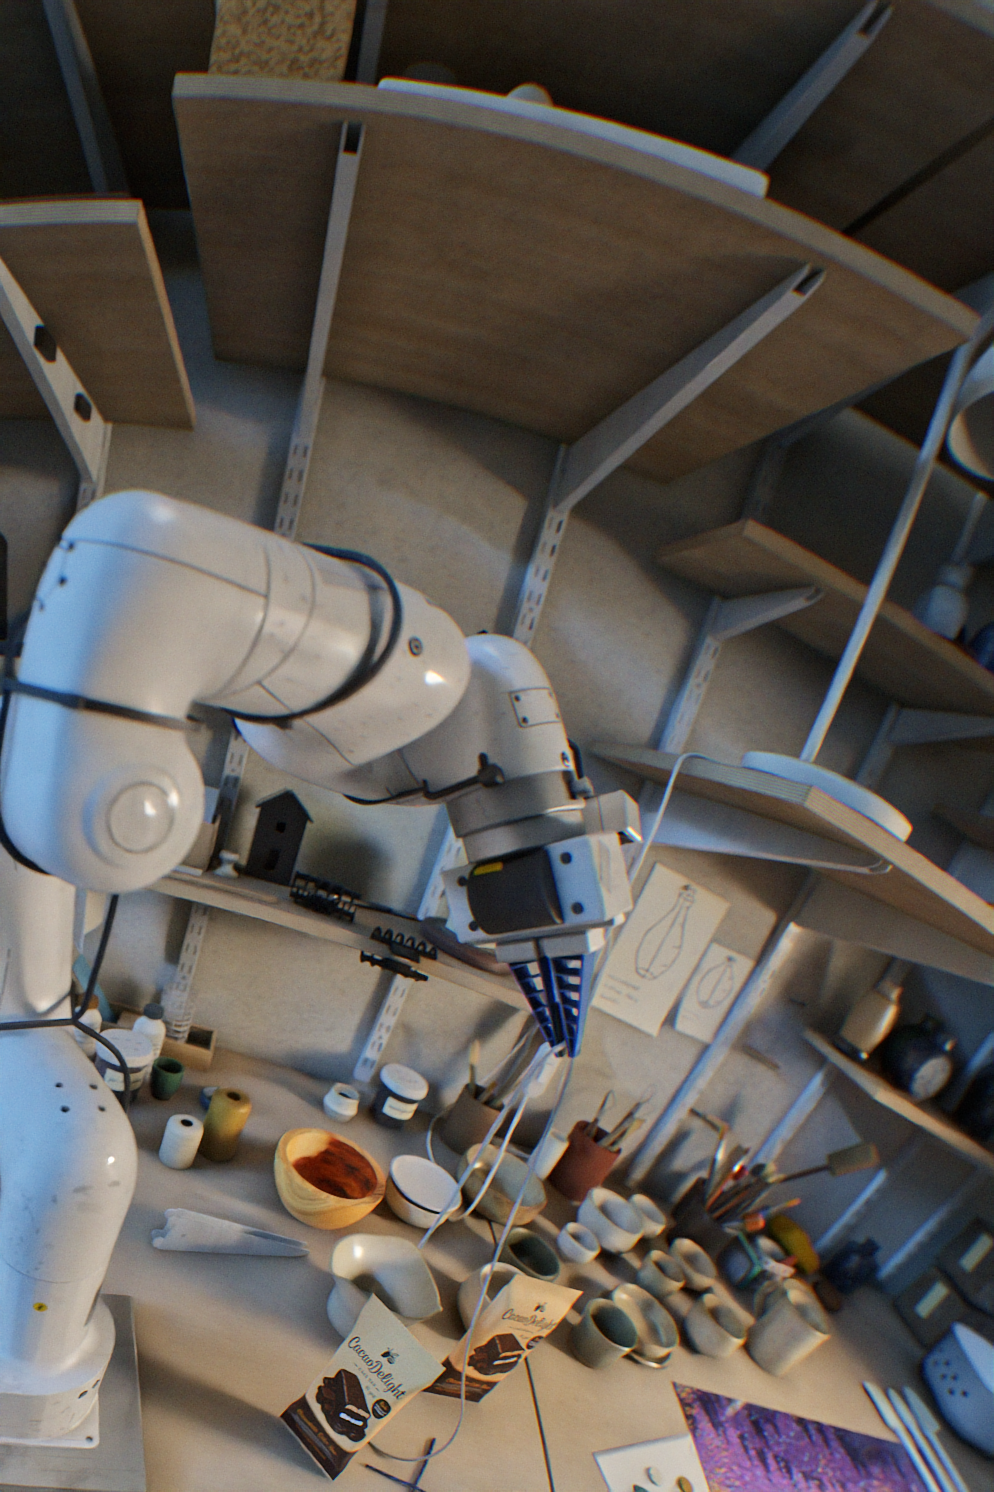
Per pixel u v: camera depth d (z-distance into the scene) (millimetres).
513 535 503
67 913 404
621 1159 927
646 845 478
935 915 326
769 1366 625
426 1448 545
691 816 527
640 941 729
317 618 196
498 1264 660
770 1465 517
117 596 181
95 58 181
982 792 377
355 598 197
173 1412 561
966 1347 588
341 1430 488
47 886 379
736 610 414
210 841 769
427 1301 616
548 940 298
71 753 219
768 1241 776
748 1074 755
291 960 947
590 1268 763
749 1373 630
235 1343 625
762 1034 713
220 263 303
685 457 324
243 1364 607
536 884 269
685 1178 896
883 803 259
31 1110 372
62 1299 424
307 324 363
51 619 197
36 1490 483
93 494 624
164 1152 811
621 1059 837
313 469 535
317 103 132
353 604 197
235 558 177
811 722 463
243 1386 588
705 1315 634
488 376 350
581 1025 308
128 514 169
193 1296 665
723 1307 653
